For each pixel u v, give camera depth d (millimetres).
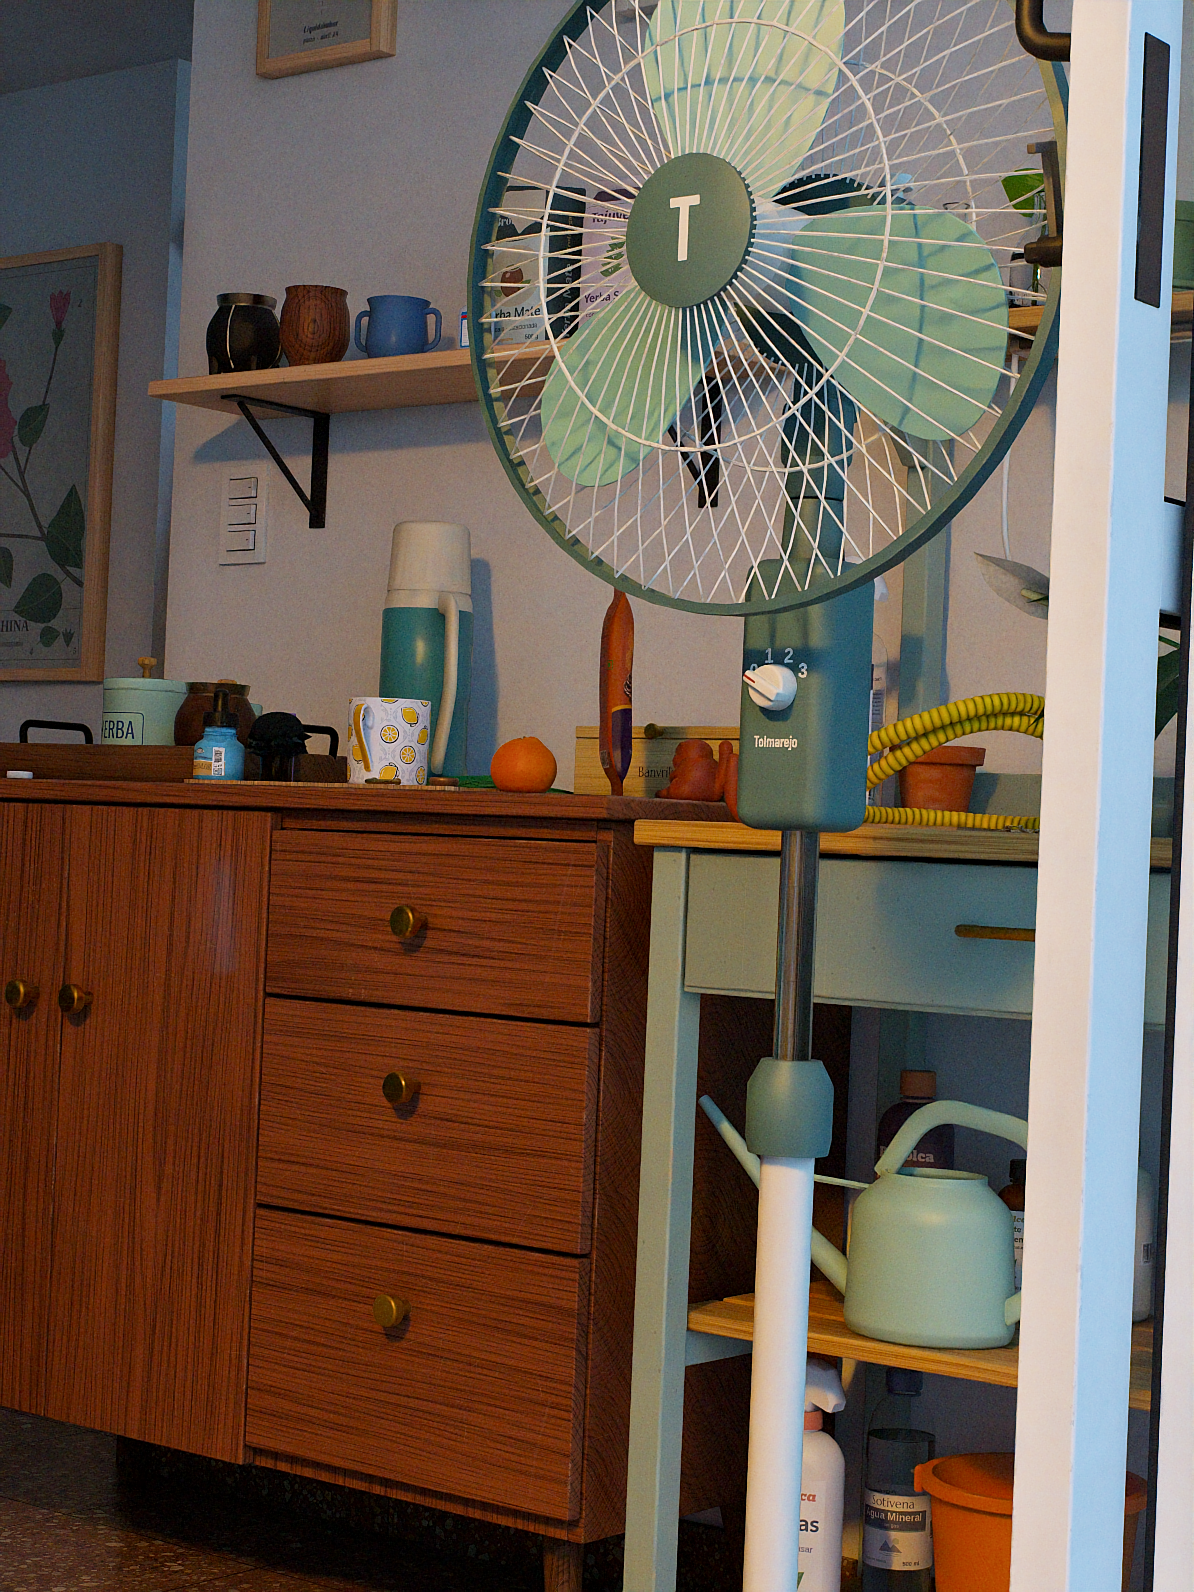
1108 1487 1236
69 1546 2962
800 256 1555
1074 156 1235
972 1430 2624
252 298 3118
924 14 2720
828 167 2784
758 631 1619
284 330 3043
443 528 2912
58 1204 2800
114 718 3091
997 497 2648
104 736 3104
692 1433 2515
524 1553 2942
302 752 2722
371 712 2661
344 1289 2551
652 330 1548
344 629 3176
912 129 1469
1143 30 1230
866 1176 2709
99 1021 2773
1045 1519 1217
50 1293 2802
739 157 1514
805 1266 1618
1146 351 1240
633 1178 2437
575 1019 2394
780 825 1610
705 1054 2518
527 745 2506
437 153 3115
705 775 2579
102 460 4536
